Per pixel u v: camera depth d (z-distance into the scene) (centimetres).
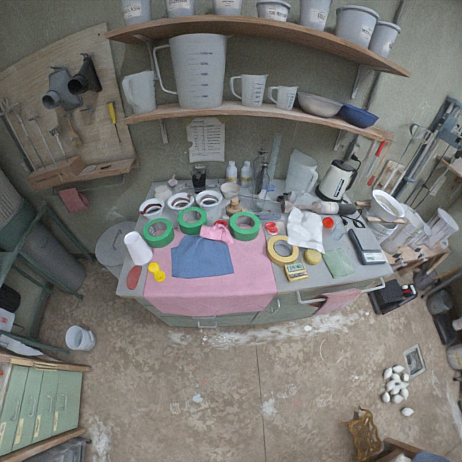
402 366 89.4
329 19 32.6
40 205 99.1
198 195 82.0
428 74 36.5
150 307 76.8
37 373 52.5
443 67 30.8
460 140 43.7
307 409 84.5
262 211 82.8
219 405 90.5
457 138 44.8
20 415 32.7
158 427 77.1
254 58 50.6
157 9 31.5
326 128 74.7
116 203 109.1
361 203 93.5
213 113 52.8
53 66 36.5
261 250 68.5
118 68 47.8
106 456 55.7
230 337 122.4
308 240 70.5
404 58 35.5
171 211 82.3
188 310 66.5
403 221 85.3
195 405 90.0
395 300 117.0
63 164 70.7
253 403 91.1
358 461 47.2
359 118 52.2
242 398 93.7
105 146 75.1
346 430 68.2
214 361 110.9
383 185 95.0
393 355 98.0
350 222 80.0
